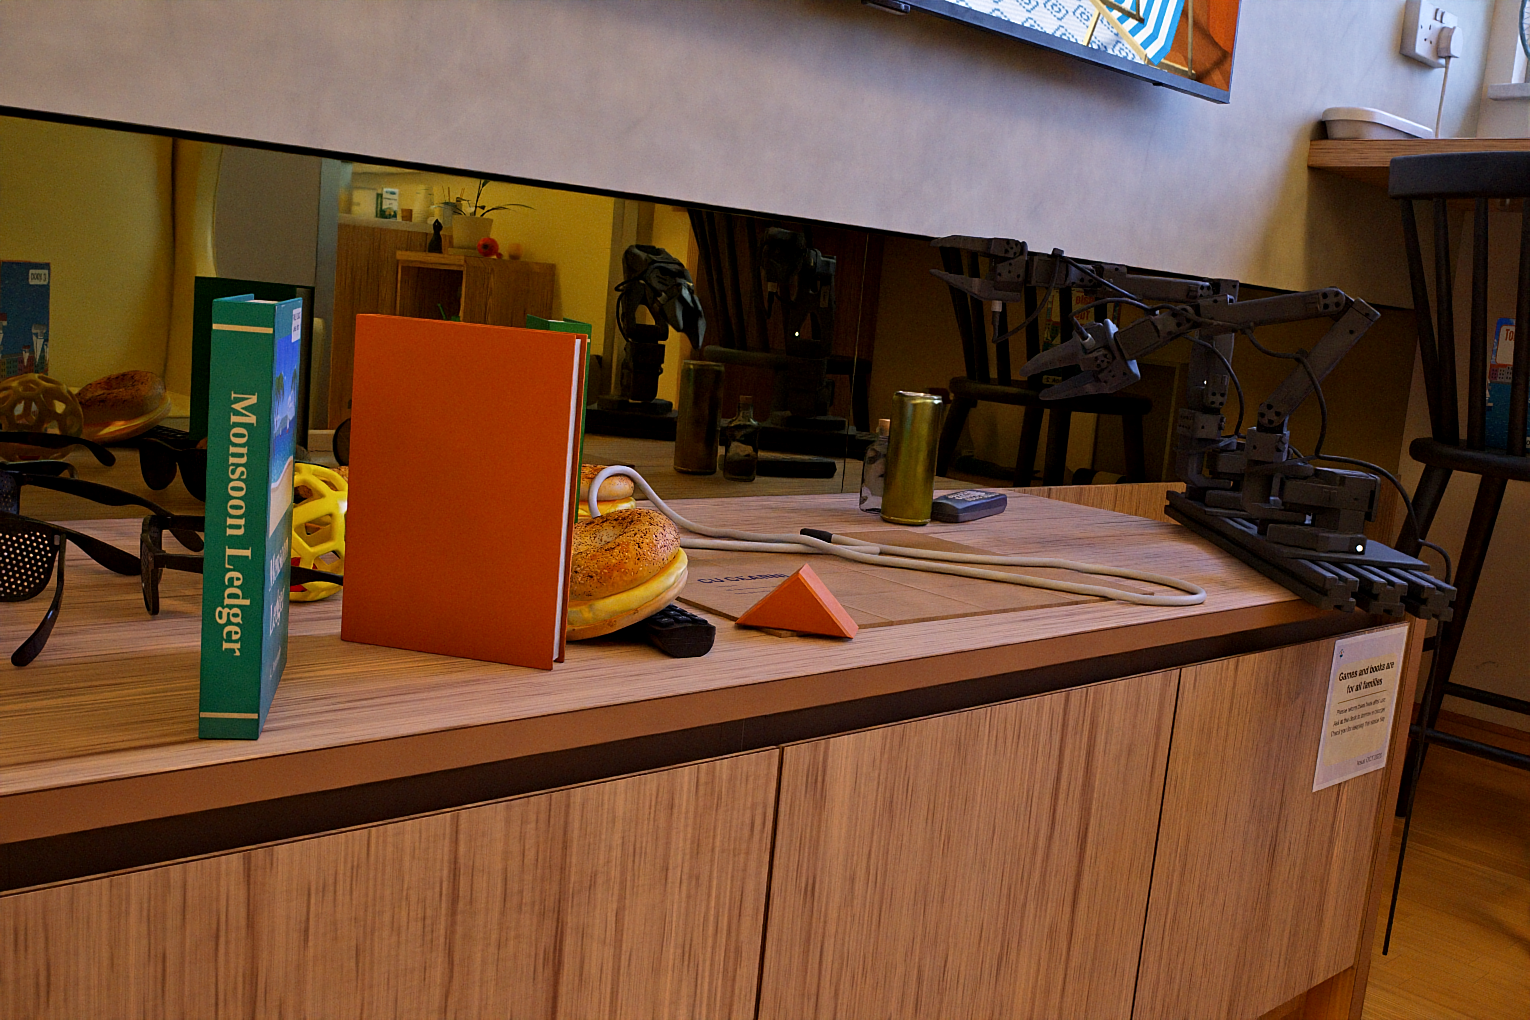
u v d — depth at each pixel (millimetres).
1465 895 2052
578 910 783
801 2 1459
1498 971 1801
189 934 634
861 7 1515
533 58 1263
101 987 610
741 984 881
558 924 775
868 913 952
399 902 705
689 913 841
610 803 786
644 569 867
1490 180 1843
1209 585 1300
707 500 1543
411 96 1192
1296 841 1373
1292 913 1396
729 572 1138
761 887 878
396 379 813
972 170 1677
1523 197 1820
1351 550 1323
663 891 824
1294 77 2125
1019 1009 1096
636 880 808
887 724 938
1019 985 1090
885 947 971
